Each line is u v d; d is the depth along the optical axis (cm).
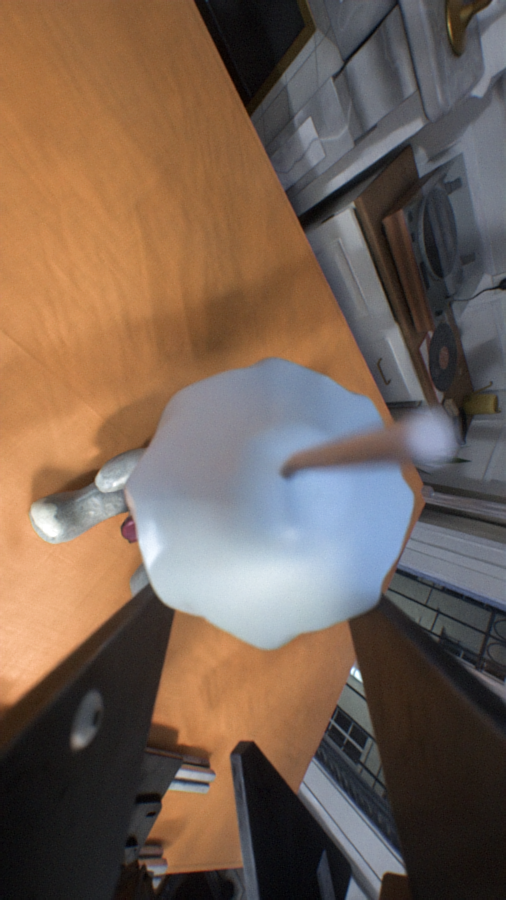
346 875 13.2
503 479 138.3
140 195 39.1
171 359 43.5
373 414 7.1
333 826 99.5
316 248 108.6
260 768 11.1
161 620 7.8
